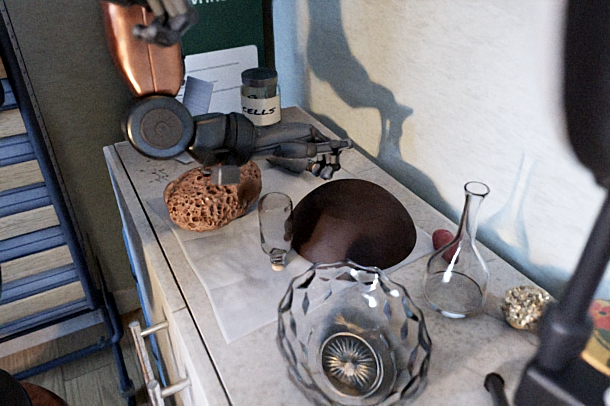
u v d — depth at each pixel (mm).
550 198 543
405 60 696
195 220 609
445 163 679
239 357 484
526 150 554
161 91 488
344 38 820
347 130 891
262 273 583
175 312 536
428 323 521
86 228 1381
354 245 579
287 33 1003
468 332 512
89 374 1392
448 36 611
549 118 130
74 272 1061
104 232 1414
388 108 761
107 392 1344
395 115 750
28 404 666
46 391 795
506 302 509
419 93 688
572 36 100
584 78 109
